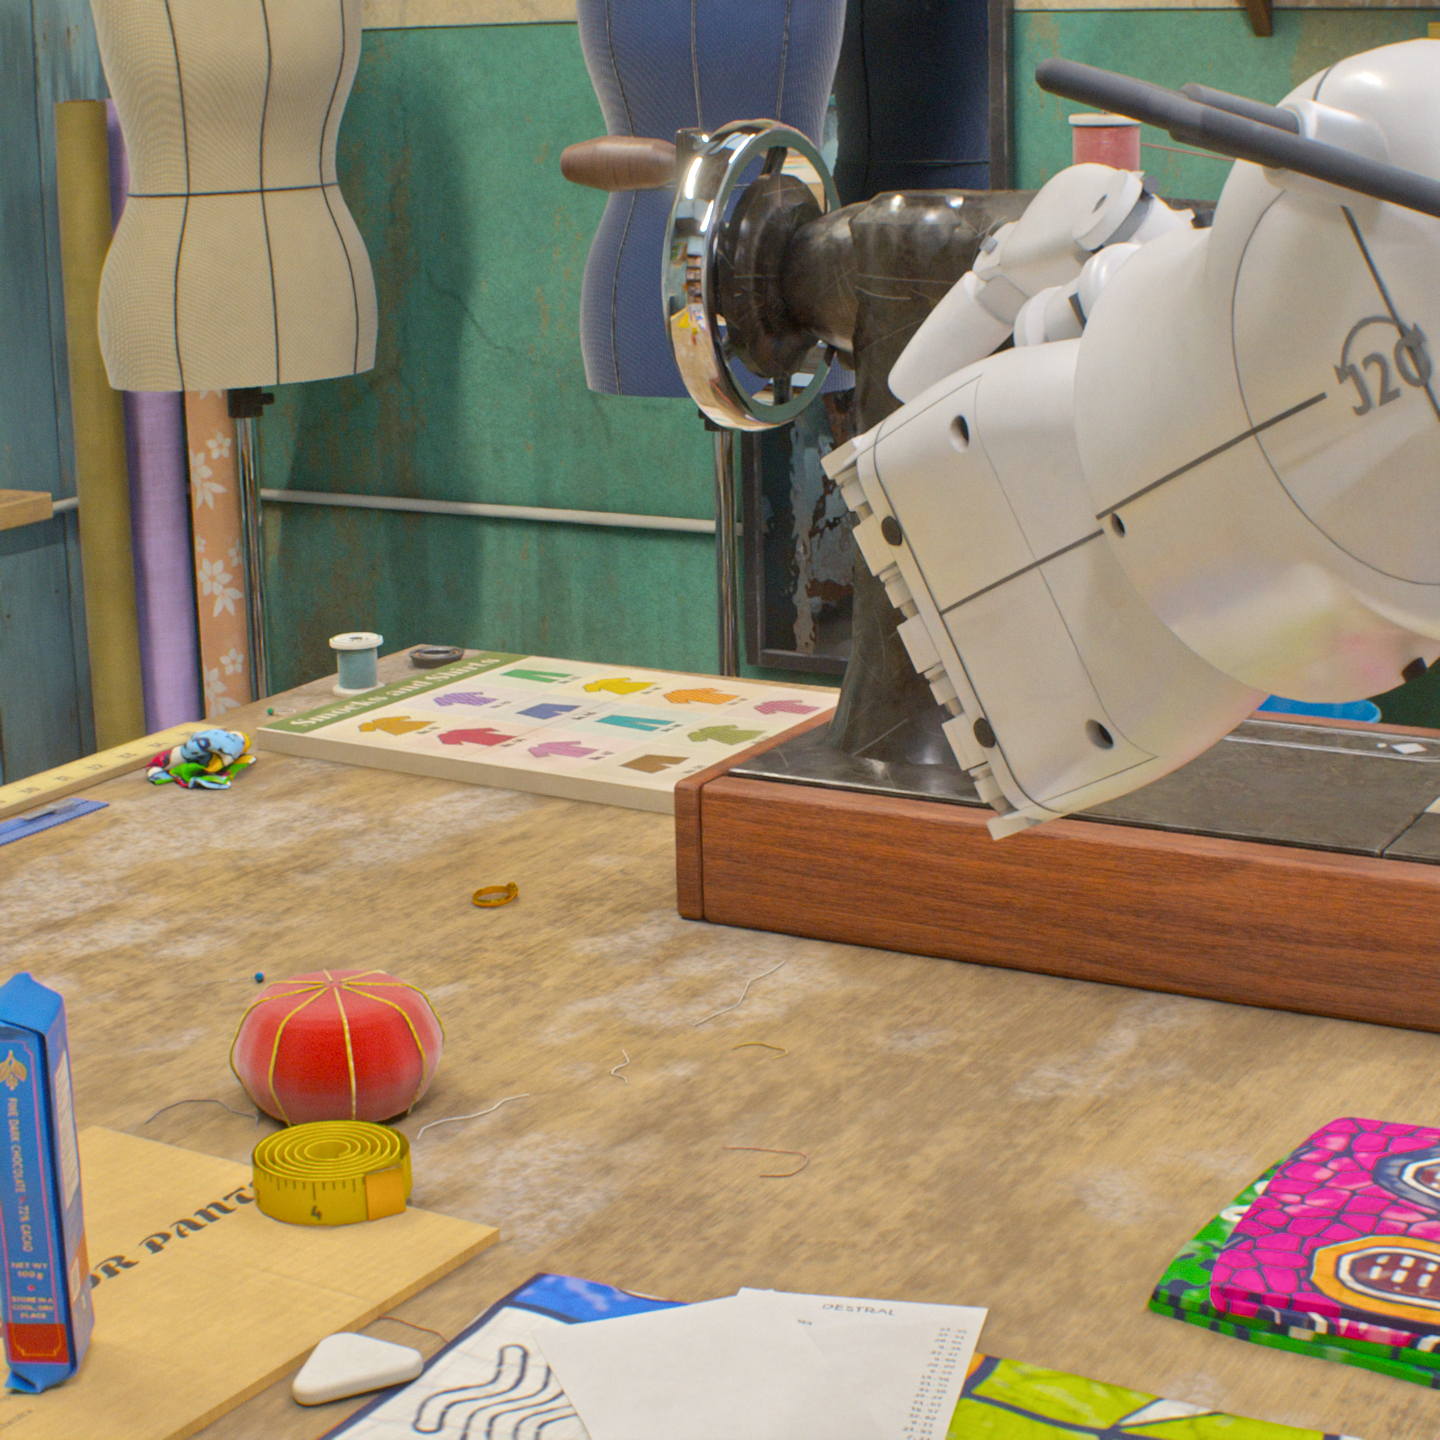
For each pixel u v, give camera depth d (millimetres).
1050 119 3162
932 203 1166
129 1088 1022
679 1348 808
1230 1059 1025
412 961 1157
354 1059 964
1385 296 333
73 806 1390
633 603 3591
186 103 3148
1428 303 328
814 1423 759
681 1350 807
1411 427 338
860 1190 919
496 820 1360
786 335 1220
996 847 1118
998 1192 915
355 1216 890
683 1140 965
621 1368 797
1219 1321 810
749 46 2916
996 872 1121
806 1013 1086
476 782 1426
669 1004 1100
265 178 3221
